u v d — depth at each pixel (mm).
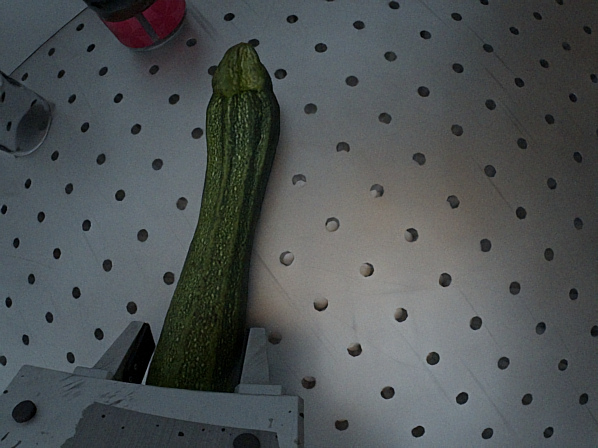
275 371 163
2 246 181
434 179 170
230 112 143
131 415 79
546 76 174
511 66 175
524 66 175
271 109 149
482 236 165
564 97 171
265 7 189
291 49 184
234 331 141
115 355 123
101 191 180
